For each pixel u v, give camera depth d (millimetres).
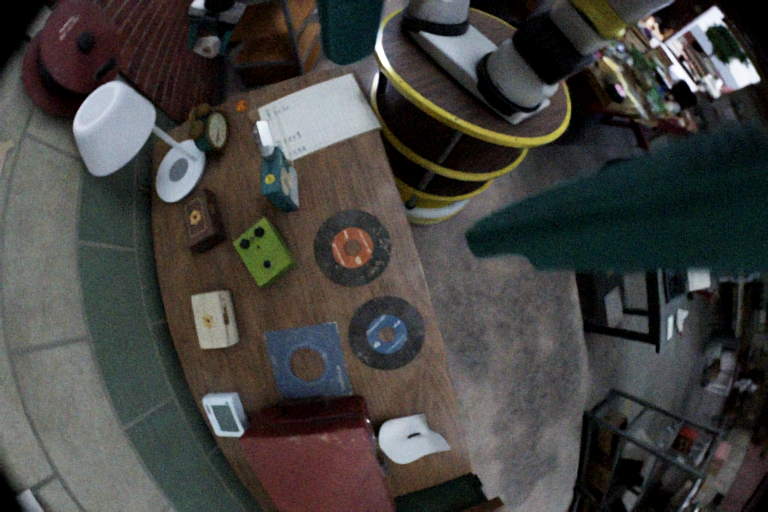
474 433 1346
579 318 1451
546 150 1461
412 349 553
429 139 663
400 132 655
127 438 233
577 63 224
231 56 1233
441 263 1349
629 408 1540
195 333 499
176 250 498
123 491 144
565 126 473
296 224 535
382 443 509
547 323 1416
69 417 117
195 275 503
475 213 1379
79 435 121
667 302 766
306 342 530
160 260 490
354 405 483
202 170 498
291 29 784
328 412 465
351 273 543
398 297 554
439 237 1352
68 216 203
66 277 196
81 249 243
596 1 104
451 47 394
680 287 724
